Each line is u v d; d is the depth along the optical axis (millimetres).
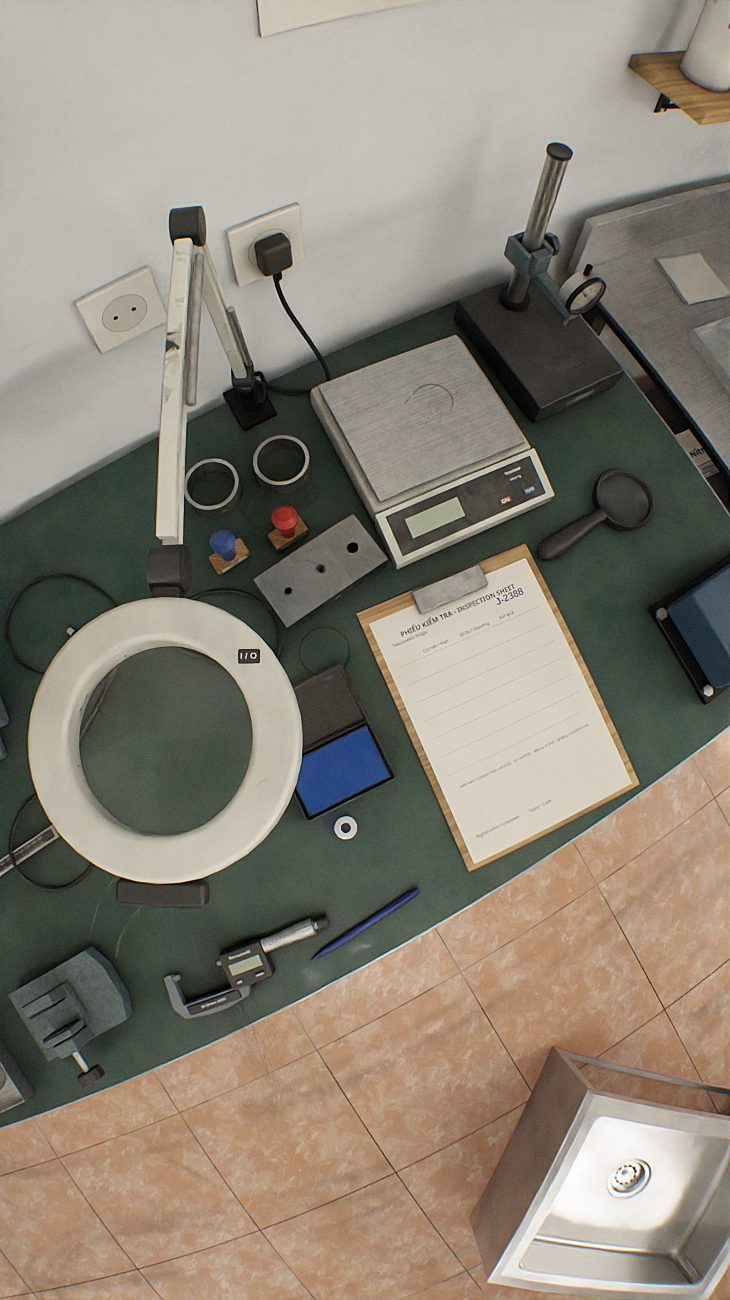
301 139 527
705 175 853
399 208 678
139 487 803
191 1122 1349
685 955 1448
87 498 800
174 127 453
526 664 748
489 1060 1394
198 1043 647
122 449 833
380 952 675
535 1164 1155
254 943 658
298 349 840
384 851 702
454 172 657
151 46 371
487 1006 1428
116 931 676
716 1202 1138
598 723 732
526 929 1473
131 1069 637
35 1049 638
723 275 907
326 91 486
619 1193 1206
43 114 379
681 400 842
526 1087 1375
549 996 1432
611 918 1476
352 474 770
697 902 1481
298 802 698
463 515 762
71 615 763
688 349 865
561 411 833
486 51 503
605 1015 1416
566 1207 1195
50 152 414
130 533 788
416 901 688
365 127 545
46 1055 615
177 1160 1320
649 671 750
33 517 794
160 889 383
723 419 837
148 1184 1299
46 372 635
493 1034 1410
